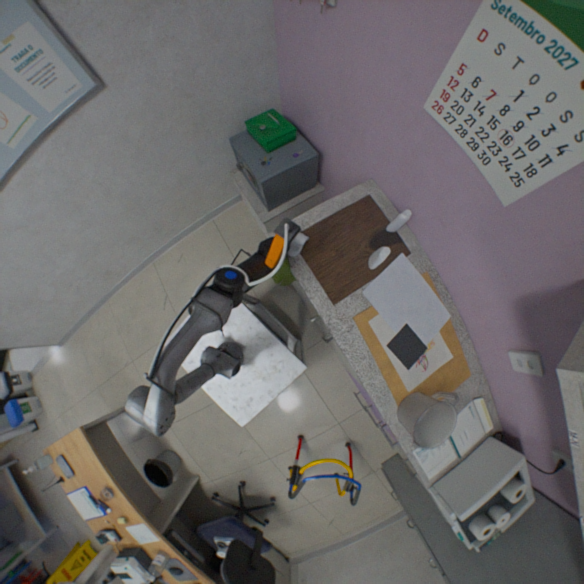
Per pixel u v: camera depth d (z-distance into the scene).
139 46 0.354
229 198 1.552
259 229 1.631
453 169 0.428
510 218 0.349
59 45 0.215
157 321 1.561
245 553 0.742
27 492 1.259
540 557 0.263
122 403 1.482
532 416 0.465
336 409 1.493
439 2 0.161
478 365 0.694
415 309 0.714
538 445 0.449
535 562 0.261
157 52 0.406
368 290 0.722
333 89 0.585
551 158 0.194
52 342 1.354
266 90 0.825
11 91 0.212
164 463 1.217
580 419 0.137
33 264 0.716
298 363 0.755
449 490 0.551
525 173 0.257
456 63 0.227
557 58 0.104
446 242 0.613
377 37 0.307
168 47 0.410
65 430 1.422
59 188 0.573
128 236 1.184
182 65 0.503
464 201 0.457
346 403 1.497
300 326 1.557
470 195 0.428
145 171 0.870
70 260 0.934
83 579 0.396
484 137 0.293
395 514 1.349
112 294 1.563
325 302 0.723
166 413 0.288
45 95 0.284
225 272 0.459
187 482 1.322
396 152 0.573
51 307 1.061
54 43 0.204
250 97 0.825
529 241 0.326
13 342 0.922
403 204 0.709
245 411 0.736
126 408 0.274
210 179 1.245
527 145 0.221
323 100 0.675
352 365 0.702
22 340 0.996
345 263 0.734
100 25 0.240
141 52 0.375
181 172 1.043
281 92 0.863
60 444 0.730
